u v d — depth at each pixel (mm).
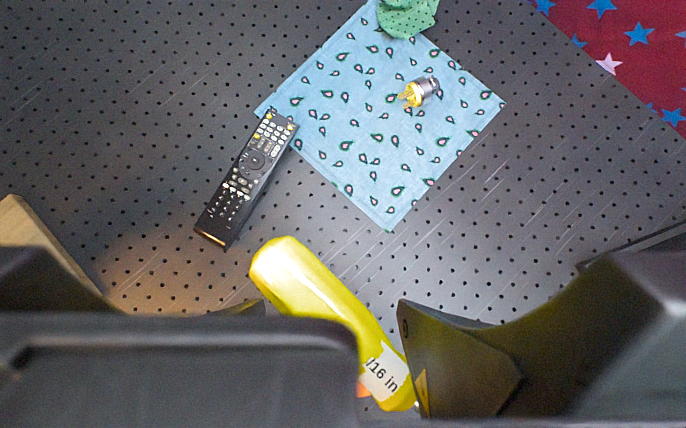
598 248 460
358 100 490
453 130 484
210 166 477
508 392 61
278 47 504
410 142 481
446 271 455
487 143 482
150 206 468
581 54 502
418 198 469
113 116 488
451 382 88
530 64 500
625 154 479
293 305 130
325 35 507
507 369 61
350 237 462
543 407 53
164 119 487
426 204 469
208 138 483
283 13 512
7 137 483
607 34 462
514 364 59
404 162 477
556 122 486
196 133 484
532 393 56
